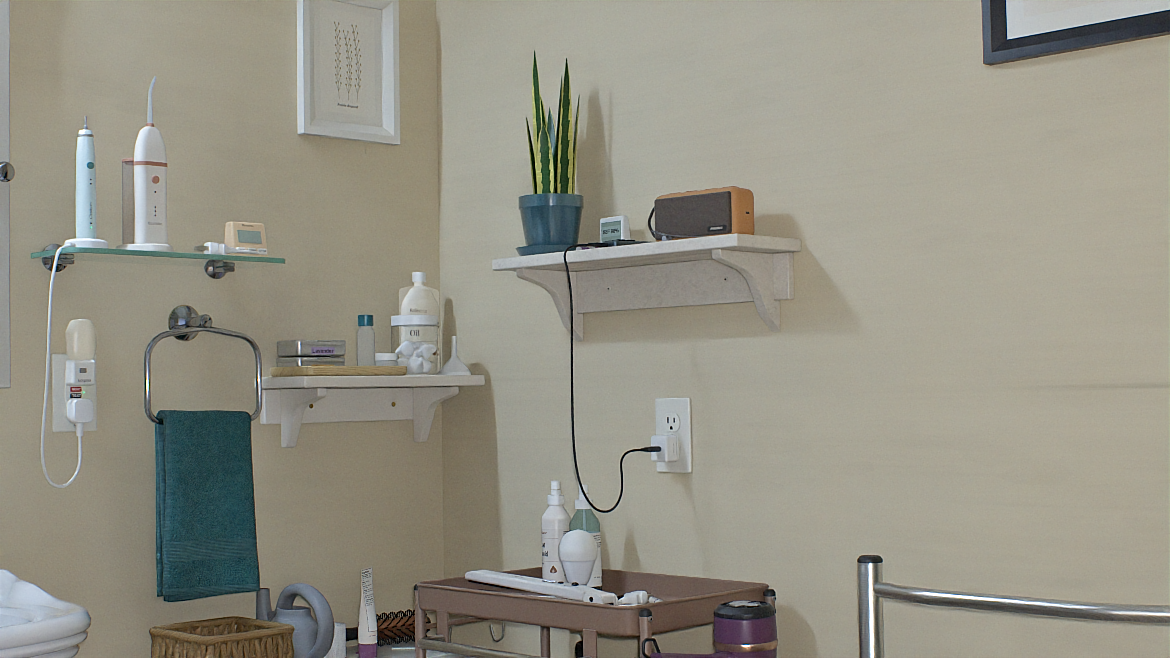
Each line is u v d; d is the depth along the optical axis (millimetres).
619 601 2341
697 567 2421
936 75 2137
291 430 2567
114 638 2382
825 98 2265
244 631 2446
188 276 2494
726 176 2391
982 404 2082
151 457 2437
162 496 2390
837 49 2251
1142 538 1925
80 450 2333
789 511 2300
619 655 2533
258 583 2437
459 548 2807
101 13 2405
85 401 2330
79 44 2378
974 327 2092
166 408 2459
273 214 2610
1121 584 1944
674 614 2129
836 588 2241
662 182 2481
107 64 2409
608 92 2566
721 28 2401
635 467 2514
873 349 2202
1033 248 2033
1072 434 1992
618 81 2550
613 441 2548
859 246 2221
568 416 2620
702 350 2420
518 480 2703
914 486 2153
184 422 2394
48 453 2320
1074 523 1988
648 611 2070
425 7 2854
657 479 2481
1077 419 1987
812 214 2278
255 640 2312
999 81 2070
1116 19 1947
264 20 2611
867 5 2216
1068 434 1996
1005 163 2063
